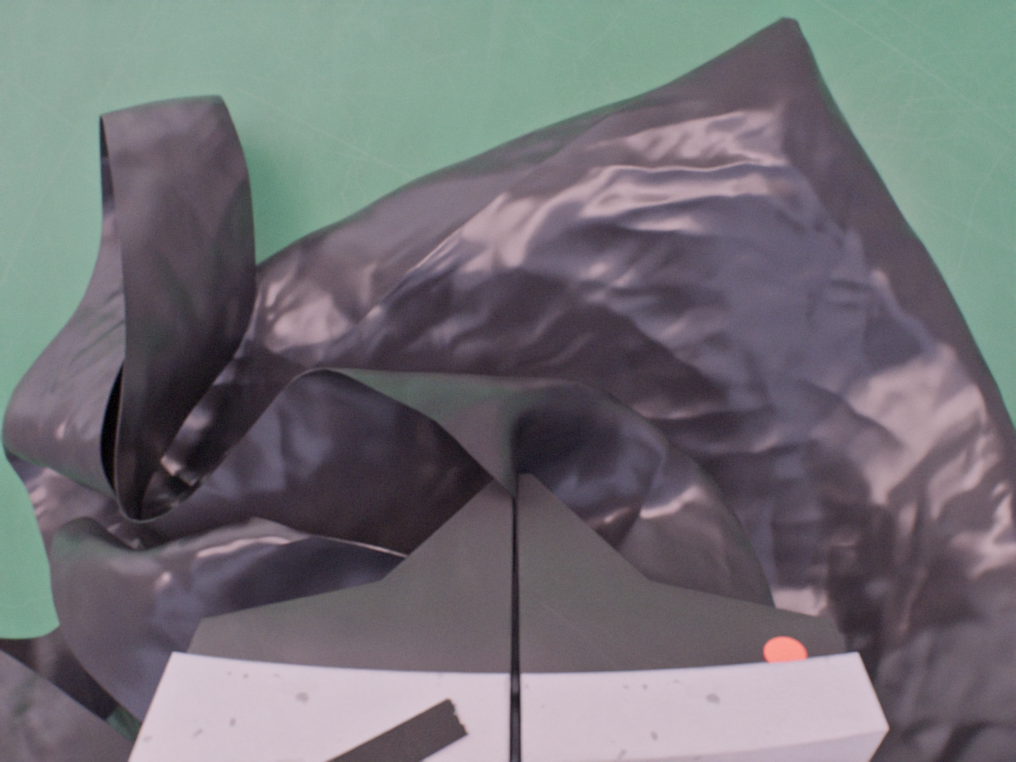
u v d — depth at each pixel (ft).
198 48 0.842
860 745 0.206
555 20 0.779
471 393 0.407
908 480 0.604
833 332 0.618
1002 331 0.670
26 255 0.840
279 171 0.797
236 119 0.816
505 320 0.665
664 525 0.490
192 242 0.625
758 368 0.637
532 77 0.772
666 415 0.664
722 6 0.756
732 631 0.259
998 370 0.666
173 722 0.208
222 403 0.730
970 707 0.477
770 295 0.614
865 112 0.719
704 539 0.475
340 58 0.808
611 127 0.632
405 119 0.785
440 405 0.396
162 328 0.579
